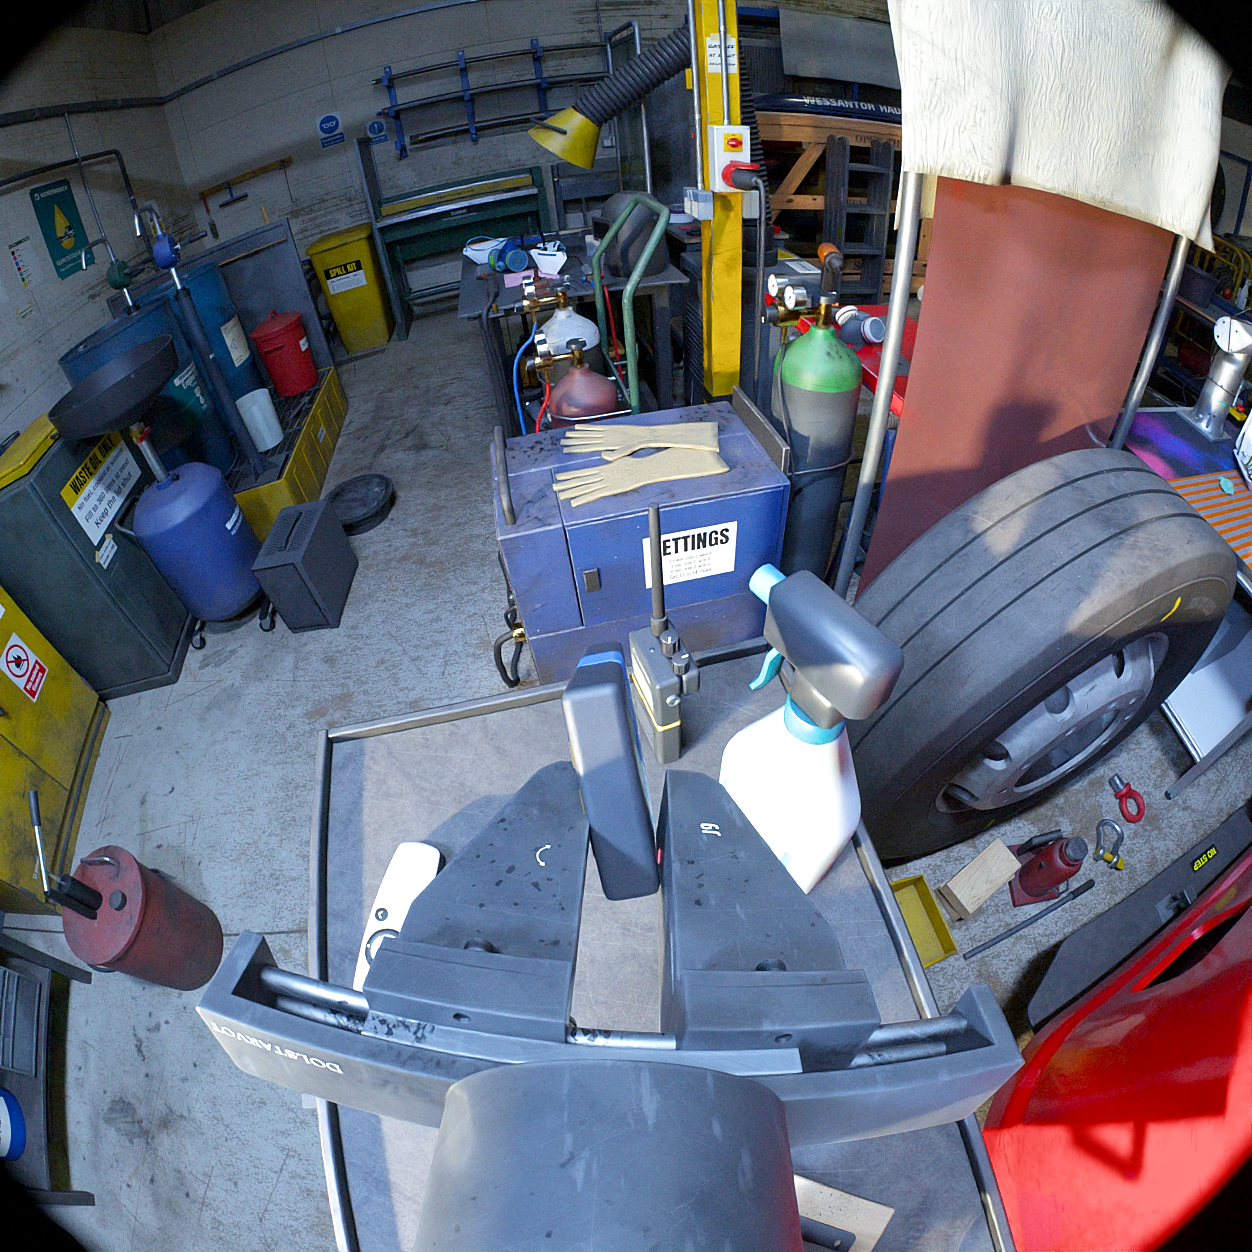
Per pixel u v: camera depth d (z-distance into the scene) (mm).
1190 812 1234
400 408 3186
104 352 1608
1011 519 748
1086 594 636
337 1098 80
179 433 2039
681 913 112
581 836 132
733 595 1380
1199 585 645
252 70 2543
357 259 3438
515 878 118
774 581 271
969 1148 256
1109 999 621
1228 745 1041
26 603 1446
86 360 1582
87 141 1773
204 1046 1067
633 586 1290
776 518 1229
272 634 2054
